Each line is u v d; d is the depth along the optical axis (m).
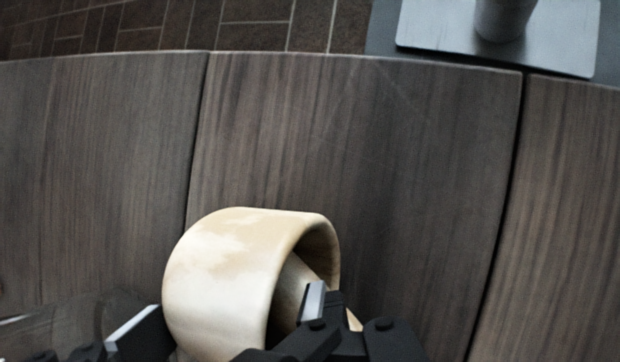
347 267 0.179
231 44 1.086
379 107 0.171
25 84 0.294
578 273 0.139
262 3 1.043
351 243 0.178
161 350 0.132
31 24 1.574
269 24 1.036
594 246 0.136
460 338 0.159
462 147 0.158
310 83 0.184
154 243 0.228
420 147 0.165
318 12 0.978
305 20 0.993
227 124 0.204
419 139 0.165
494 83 0.151
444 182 0.161
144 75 0.228
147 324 0.128
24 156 0.294
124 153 0.237
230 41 1.088
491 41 0.541
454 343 0.160
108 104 0.243
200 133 0.211
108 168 0.244
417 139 0.165
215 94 0.206
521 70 0.536
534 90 0.145
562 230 0.142
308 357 0.078
